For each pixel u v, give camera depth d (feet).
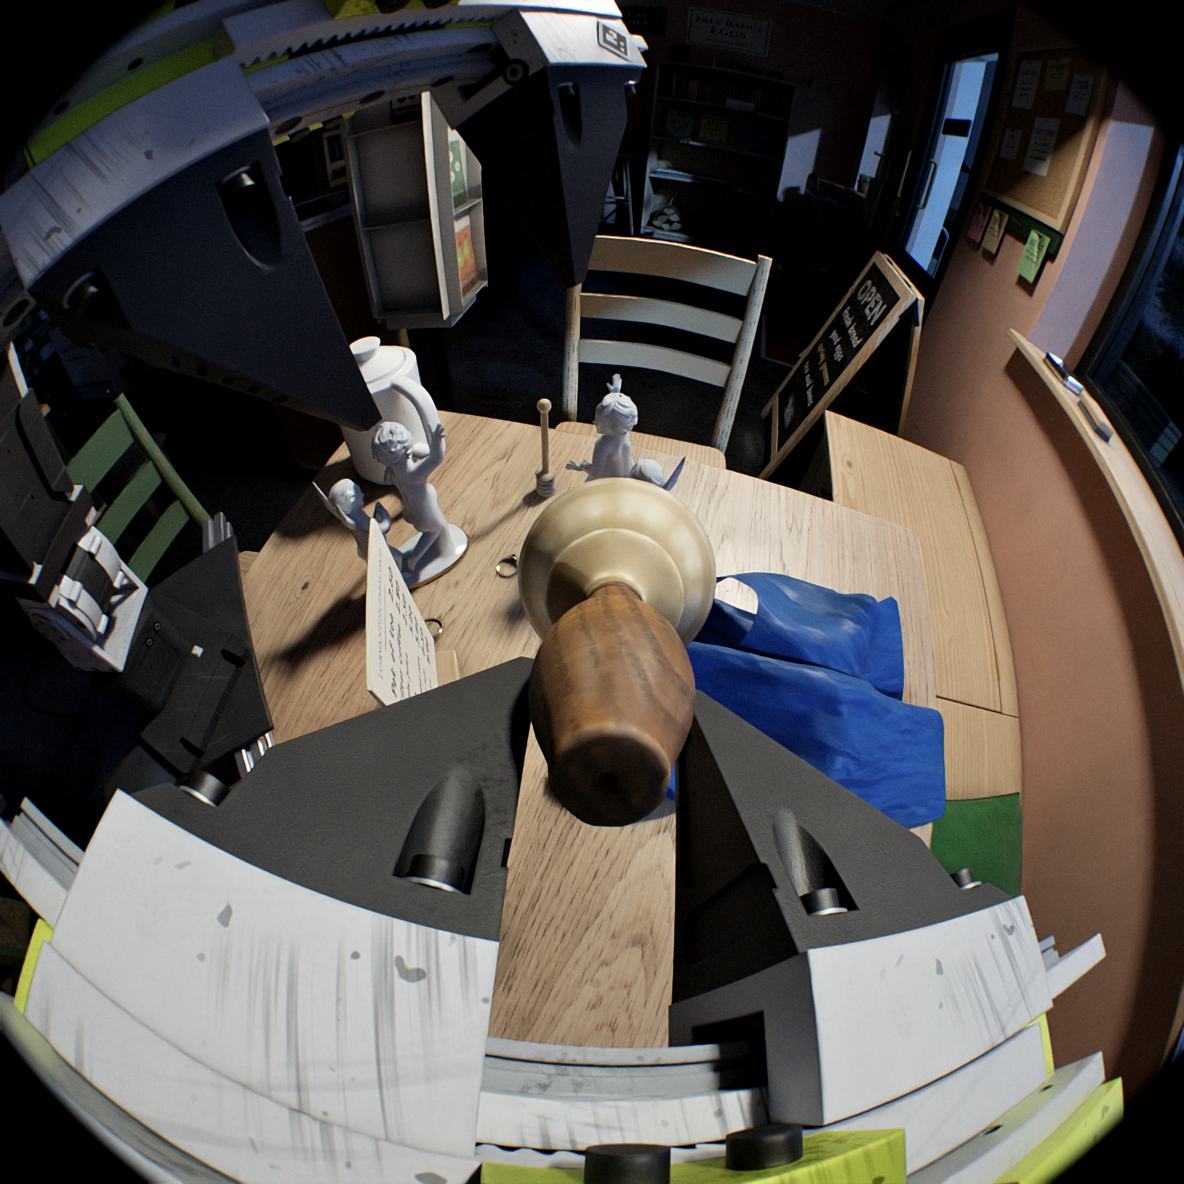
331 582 1.359
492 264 8.670
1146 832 0.855
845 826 0.193
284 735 1.092
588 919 0.922
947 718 2.180
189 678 0.989
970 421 3.359
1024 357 2.425
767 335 7.229
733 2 4.160
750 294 2.371
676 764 0.295
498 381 5.974
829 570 1.472
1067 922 1.092
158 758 0.882
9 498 0.332
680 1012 0.174
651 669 0.192
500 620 1.321
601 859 1.001
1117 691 1.360
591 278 8.198
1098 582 1.656
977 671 2.341
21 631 3.380
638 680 0.183
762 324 7.479
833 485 3.083
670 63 5.798
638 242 2.299
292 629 1.264
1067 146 0.948
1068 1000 0.767
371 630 0.687
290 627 1.267
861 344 3.521
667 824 1.051
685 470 1.674
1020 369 2.503
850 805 0.211
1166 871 0.627
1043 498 2.272
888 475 3.214
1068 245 1.515
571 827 1.039
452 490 1.575
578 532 0.540
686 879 0.233
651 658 0.198
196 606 1.146
